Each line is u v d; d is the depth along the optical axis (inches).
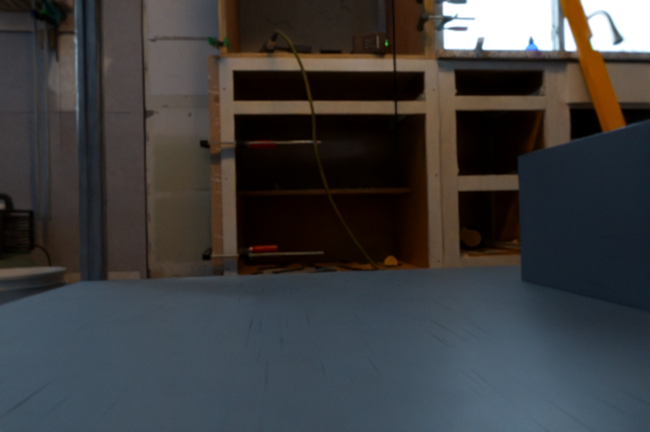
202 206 87.27
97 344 16.63
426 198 68.07
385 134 88.32
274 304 23.79
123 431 9.54
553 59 66.93
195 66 87.50
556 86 67.54
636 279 20.39
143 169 86.29
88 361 14.56
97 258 36.29
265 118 85.62
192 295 27.49
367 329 17.86
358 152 87.75
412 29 72.98
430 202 64.59
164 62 86.94
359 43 64.98
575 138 85.57
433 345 15.38
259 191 74.13
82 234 36.20
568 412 9.91
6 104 84.02
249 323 19.46
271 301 24.71
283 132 86.37
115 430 9.60
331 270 67.80
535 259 28.41
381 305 22.76
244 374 12.93
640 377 11.90
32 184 84.28
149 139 86.47
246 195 74.54
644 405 10.17
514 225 78.87
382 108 64.08
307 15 89.78
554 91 67.50
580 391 11.07
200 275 87.06
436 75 64.93
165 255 86.47
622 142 21.02
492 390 11.27
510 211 80.12
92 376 13.09
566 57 66.42
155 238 86.33
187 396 11.39
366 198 87.78
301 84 75.07
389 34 87.80
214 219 61.97
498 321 18.65
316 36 89.90
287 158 86.38
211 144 61.22
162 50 86.93
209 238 87.32
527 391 11.15
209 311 22.34
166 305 24.31
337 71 63.84
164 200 86.59
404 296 25.22
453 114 65.92
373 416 9.96
